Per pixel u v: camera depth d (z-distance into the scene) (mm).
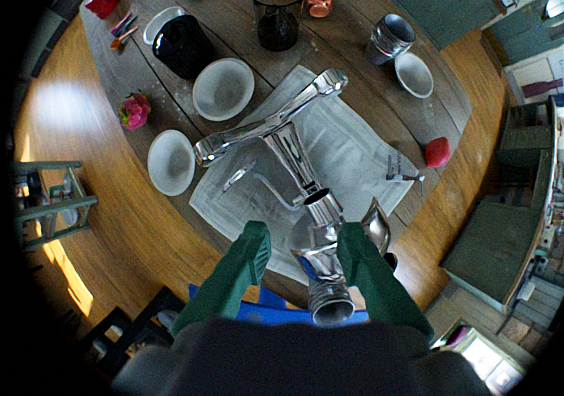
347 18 381
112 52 266
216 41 330
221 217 332
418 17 1181
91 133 839
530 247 575
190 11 313
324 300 242
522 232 724
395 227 395
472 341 733
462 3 727
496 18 1253
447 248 1399
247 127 239
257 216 345
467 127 1445
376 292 59
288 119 271
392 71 397
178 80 317
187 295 998
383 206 387
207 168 330
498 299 565
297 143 291
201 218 326
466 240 1258
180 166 317
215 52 331
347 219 223
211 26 326
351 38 381
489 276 776
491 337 517
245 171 277
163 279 965
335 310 273
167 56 212
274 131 287
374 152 384
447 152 341
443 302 1272
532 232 628
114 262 855
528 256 551
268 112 349
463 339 813
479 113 1504
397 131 396
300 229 268
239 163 340
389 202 389
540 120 994
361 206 235
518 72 1488
